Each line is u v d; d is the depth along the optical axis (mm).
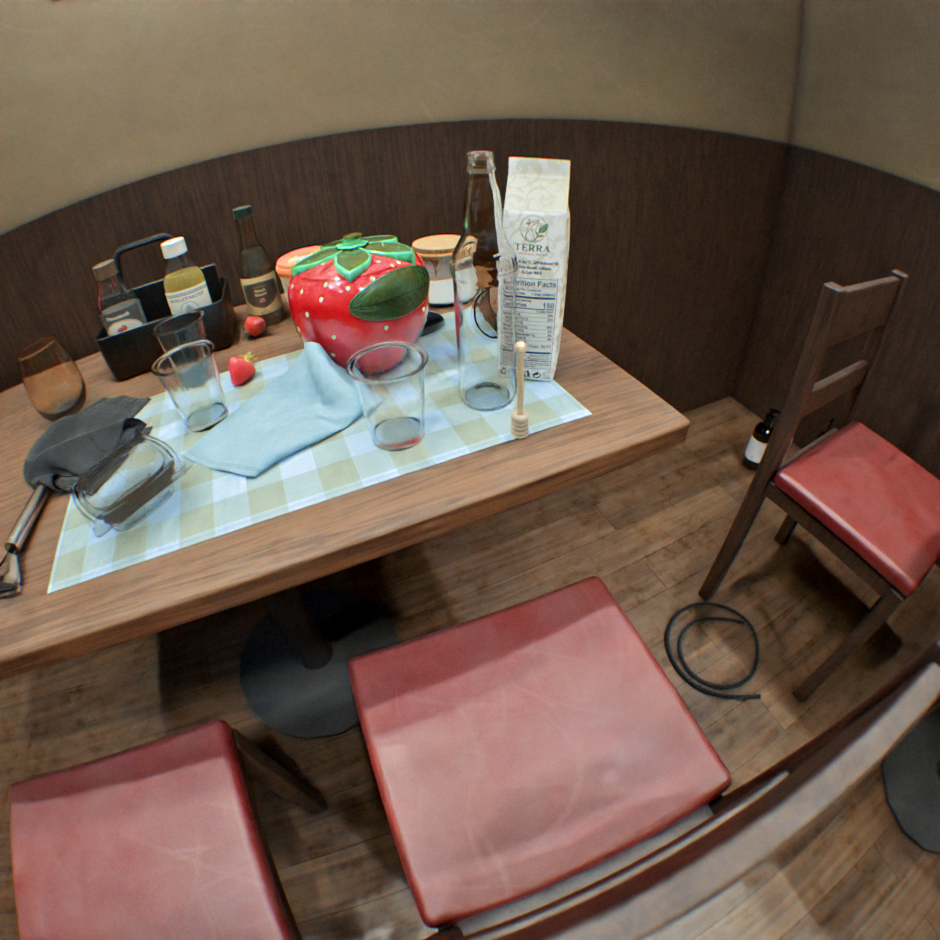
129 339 656
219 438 543
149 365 698
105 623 356
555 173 474
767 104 1119
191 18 557
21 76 463
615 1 804
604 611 668
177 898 372
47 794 434
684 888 147
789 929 579
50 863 364
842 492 813
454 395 594
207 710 1008
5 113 486
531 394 589
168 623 386
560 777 498
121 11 487
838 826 713
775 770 360
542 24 802
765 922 603
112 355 658
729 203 1292
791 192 1307
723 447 1671
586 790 484
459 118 886
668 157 1115
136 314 655
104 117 596
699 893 145
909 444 1207
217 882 395
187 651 1129
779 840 155
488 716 561
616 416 551
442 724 555
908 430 1199
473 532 1425
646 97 996
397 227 976
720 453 1647
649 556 1325
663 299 1427
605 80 934
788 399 793
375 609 1220
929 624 1033
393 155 874
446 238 793
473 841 447
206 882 393
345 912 692
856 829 696
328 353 582
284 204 846
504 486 472
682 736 520
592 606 675
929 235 930
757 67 1024
